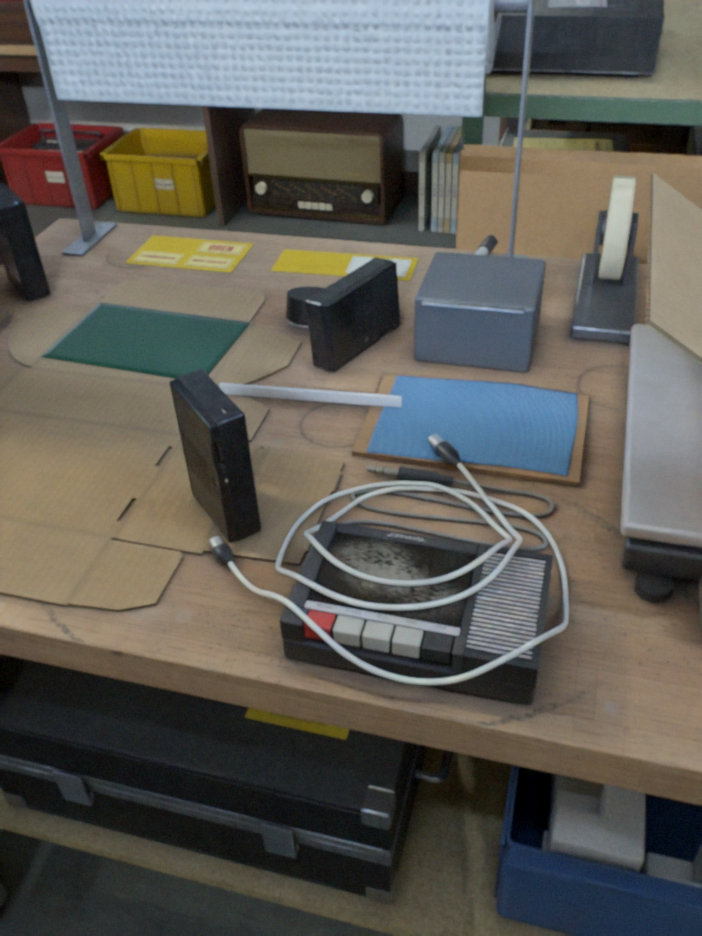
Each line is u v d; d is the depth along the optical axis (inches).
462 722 22.61
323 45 35.36
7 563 27.71
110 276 43.38
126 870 52.08
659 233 25.97
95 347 37.73
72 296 41.91
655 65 52.94
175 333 38.35
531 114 53.42
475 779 44.91
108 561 27.57
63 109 42.83
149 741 38.21
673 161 50.96
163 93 38.49
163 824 41.19
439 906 40.05
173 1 35.77
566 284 40.59
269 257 44.23
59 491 30.38
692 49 58.83
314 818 36.78
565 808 35.78
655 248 25.04
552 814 37.73
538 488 29.52
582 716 22.53
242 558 27.57
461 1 32.89
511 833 42.33
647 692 23.00
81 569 27.36
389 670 23.38
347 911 40.07
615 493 29.15
